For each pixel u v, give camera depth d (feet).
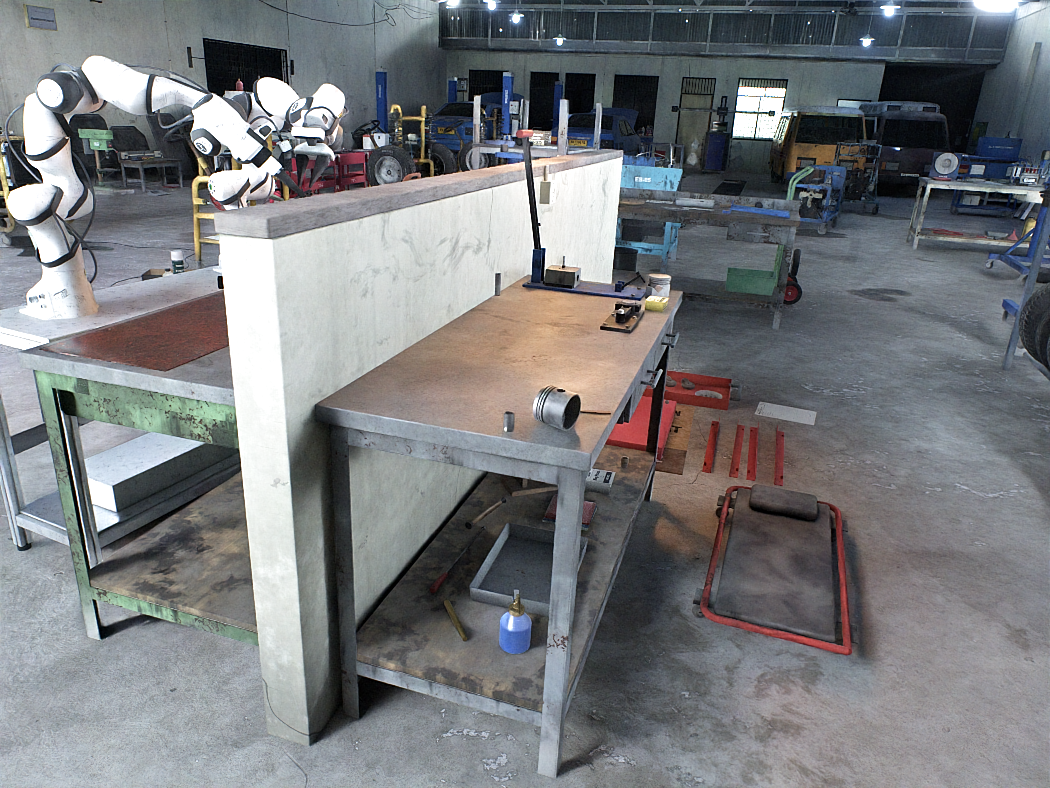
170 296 8.375
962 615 7.862
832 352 16.659
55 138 6.870
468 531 7.736
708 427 12.312
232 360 4.854
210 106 6.482
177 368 5.723
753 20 65.391
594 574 7.119
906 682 6.876
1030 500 10.390
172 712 6.151
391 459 6.510
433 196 6.511
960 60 61.533
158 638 6.974
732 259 27.057
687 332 17.658
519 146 13.159
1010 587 8.385
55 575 7.799
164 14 41.538
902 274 25.819
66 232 7.193
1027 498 10.442
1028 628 7.706
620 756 5.937
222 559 7.073
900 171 52.870
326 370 5.263
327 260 5.060
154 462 8.498
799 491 10.329
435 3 72.370
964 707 6.612
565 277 8.760
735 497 10.081
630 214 18.462
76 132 37.001
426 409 5.181
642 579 8.208
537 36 71.385
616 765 5.854
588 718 6.294
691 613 7.686
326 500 5.541
